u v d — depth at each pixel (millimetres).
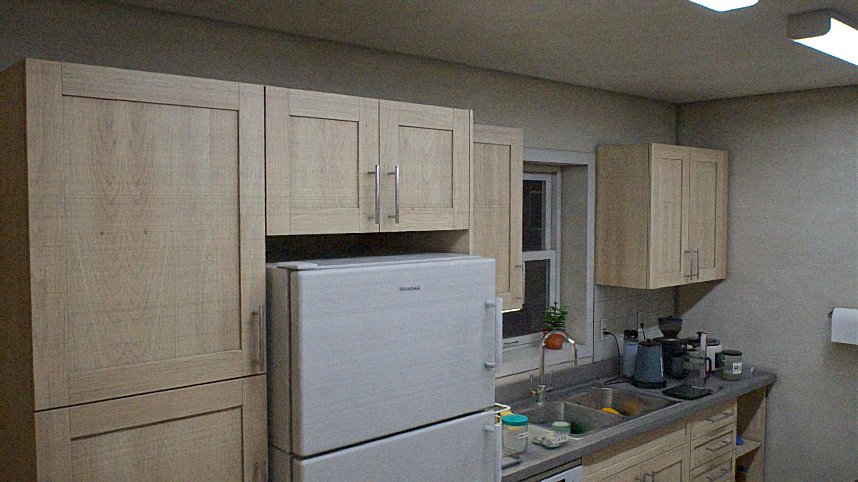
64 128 1553
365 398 1938
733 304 4126
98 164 1603
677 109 4348
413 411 2053
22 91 1509
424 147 2240
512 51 2876
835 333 3588
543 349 3399
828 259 3734
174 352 1735
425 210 2242
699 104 4241
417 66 2979
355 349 1910
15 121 1564
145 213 1677
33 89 1502
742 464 4082
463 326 2174
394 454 2013
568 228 3871
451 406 2153
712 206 4022
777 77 3425
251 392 1867
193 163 1749
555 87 3576
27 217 1513
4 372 1734
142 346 1683
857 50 2445
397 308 2001
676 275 3774
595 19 2371
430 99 3033
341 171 2038
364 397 1936
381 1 2166
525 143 3442
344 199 2048
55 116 1532
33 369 1522
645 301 4177
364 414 1938
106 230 1619
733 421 3695
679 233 3794
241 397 1849
